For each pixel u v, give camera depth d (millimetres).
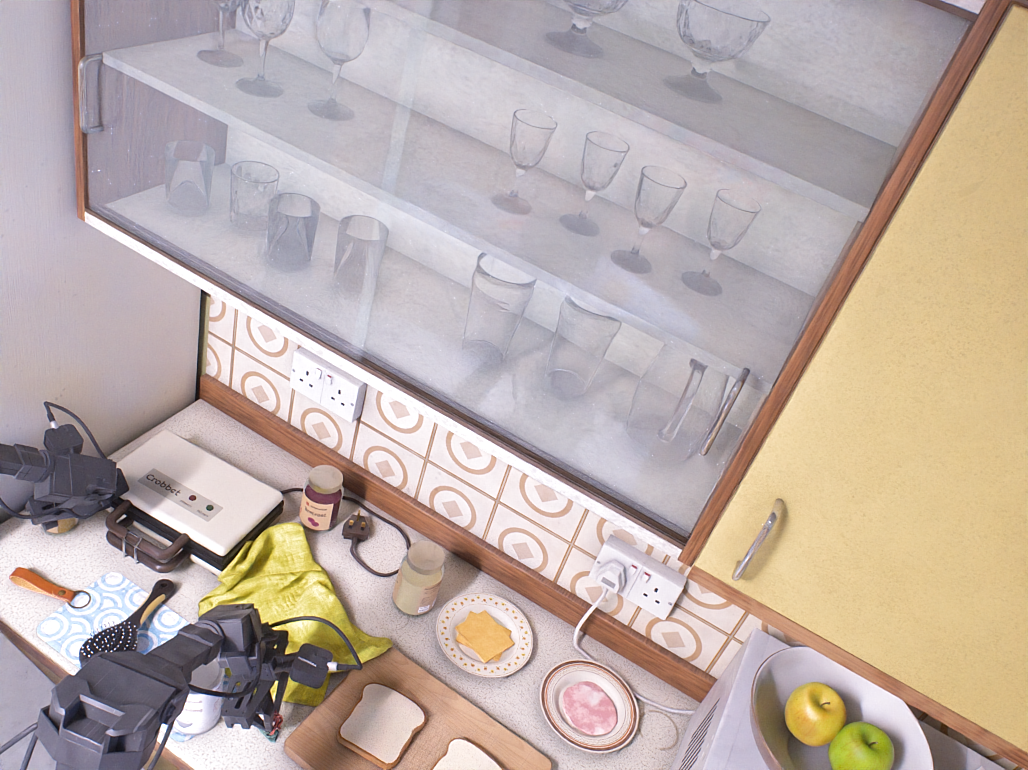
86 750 759
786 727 1146
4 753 1111
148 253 1214
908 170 716
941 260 717
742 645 1319
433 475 1571
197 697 1163
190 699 1164
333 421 1633
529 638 1489
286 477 1662
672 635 1472
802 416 839
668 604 1405
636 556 1410
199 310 1649
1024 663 843
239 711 1117
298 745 1231
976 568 823
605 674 1470
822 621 934
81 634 1294
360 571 1531
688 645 1465
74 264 1308
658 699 1477
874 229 750
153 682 826
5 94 1067
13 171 1132
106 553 1422
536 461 1063
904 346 763
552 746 1356
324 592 1423
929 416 780
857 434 820
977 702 887
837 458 841
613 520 1033
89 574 1383
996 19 641
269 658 1148
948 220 701
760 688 1142
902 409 789
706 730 1224
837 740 1093
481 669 1415
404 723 1287
